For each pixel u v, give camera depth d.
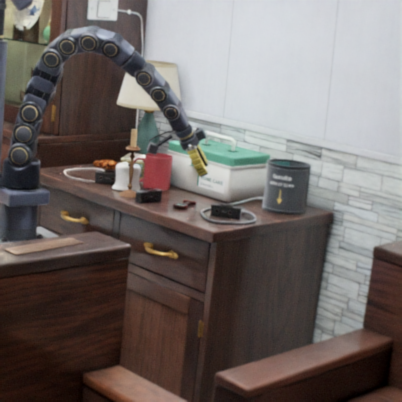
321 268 2.687
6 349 1.822
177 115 2.386
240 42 2.909
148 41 3.240
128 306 2.684
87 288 1.921
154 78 2.358
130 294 2.674
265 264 2.524
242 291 2.486
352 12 2.570
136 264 2.637
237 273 2.459
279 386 1.997
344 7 2.590
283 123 2.793
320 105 2.680
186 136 2.416
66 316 1.900
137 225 2.624
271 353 2.619
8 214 2.491
